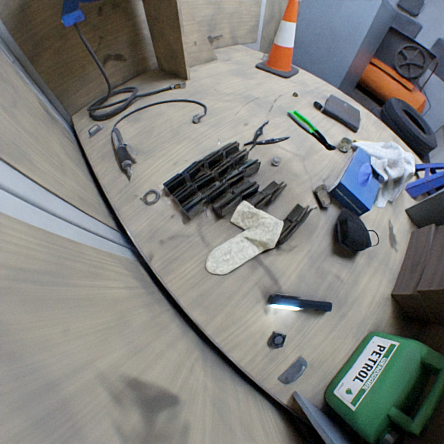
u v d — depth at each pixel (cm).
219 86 63.5
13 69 18.4
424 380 14.7
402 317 33.7
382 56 75.4
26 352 5.6
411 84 72.6
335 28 54.7
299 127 55.0
